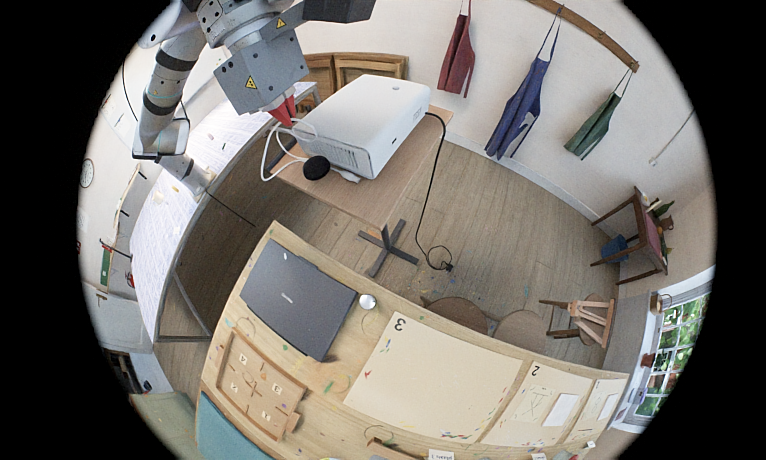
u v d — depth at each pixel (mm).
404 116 297
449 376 365
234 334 387
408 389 354
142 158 145
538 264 1200
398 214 1366
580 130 785
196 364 786
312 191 330
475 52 839
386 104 299
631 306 759
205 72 779
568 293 1091
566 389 294
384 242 1087
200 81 795
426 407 331
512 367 360
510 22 526
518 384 341
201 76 768
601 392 235
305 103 1755
